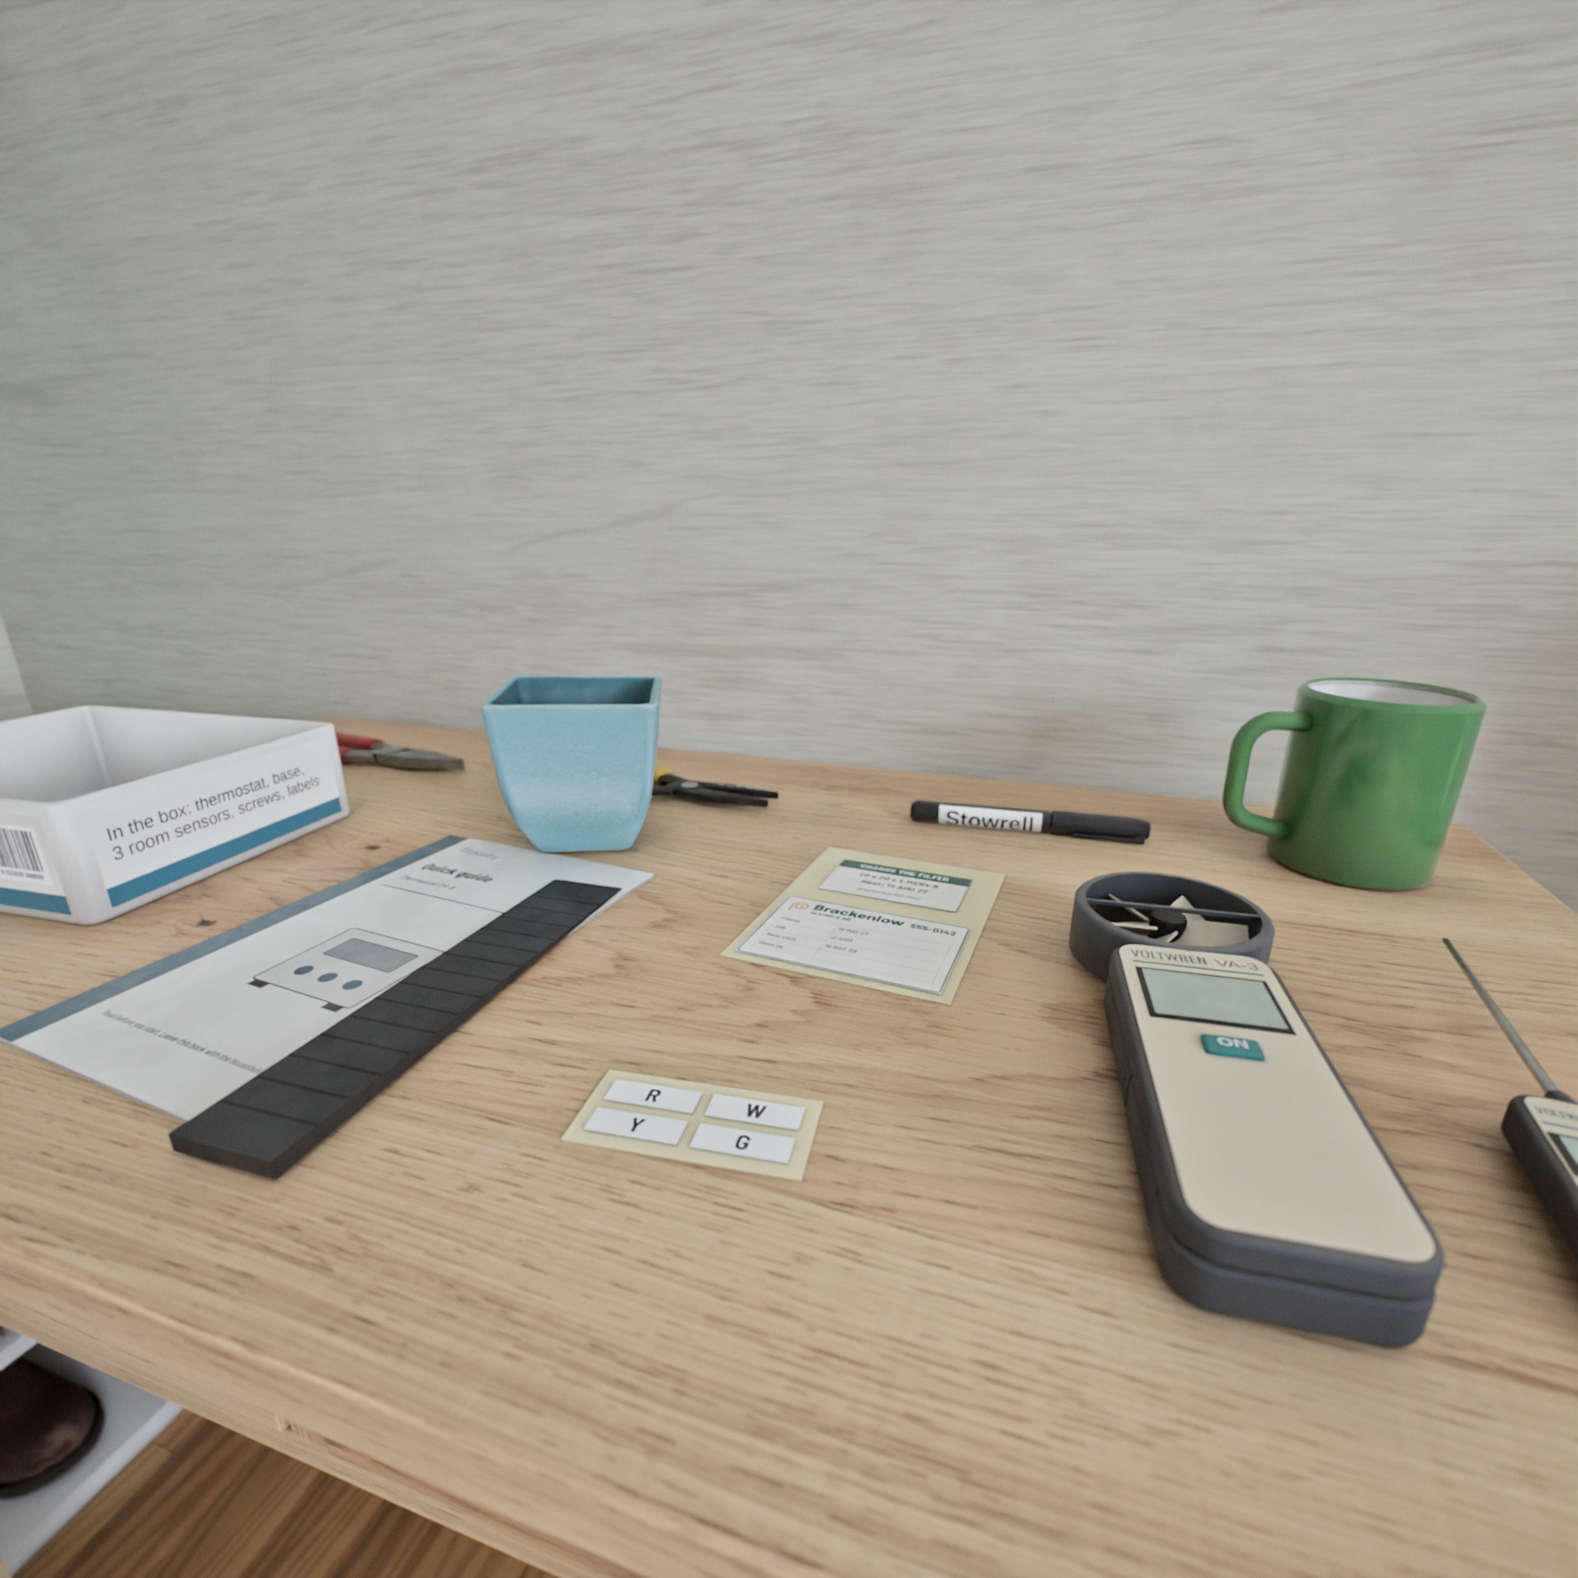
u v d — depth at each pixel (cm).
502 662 71.9
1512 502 46.5
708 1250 20.8
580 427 62.7
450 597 71.4
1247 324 47.8
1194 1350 18.3
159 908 39.0
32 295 75.4
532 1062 28.0
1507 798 51.2
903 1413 17.0
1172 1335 18.6
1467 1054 28.5
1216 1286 18.3
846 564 59.6
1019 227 49.8
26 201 72.3
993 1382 17.6
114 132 67.3
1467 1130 25.0
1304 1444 16.4
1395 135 43.2
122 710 53.3
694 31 51.9
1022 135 48.3
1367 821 40.1
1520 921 38.2
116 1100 26.1
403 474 69.0
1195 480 51.1
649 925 37.5
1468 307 44.5
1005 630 57.5
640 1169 23.4
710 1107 25.7
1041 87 47.3
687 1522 15.2
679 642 65.8
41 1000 31.5
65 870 36.2
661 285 57.5
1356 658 51.4
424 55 57.6
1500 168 42.4
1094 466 52.6
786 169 52.7
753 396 57.9
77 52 66.0
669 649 66.3
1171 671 55.0
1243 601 52.3
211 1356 18.8
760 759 64.0
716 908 39.2
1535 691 49.0
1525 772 50.5
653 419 60.7
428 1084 26.9
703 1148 24.0
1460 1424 16.8
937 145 49.7
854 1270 20.2
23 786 50.9
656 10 52.2
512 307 61.4
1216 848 46.7
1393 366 46.3
